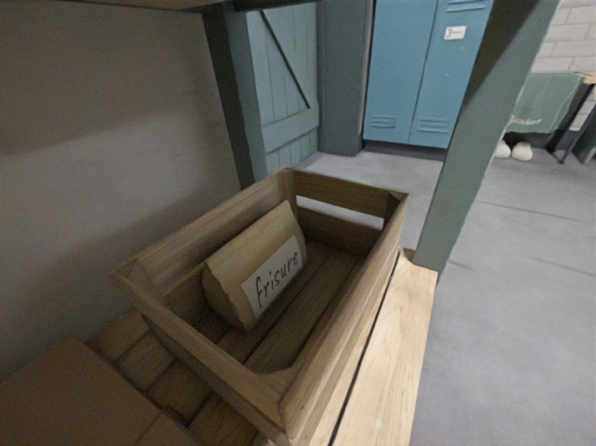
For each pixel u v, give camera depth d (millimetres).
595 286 743
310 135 1653
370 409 339
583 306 690
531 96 1351
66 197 416
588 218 1015
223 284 365
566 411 500
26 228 383
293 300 486
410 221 1058
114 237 499
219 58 513
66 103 385
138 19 437
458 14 1150
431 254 518
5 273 376
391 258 474
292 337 417
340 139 1680
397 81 1412
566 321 657
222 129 664
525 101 1376
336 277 521
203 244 416
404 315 454
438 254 510
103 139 439
